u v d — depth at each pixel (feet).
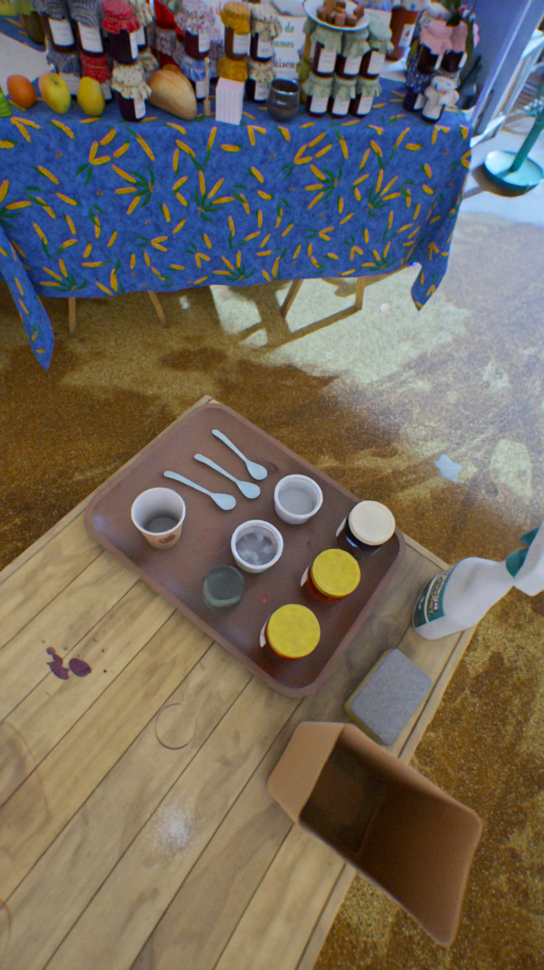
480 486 5.649
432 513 5.372
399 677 1.912
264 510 2.317
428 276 5.840
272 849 1.673
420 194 5.137
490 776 4.127
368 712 1.832
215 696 1.890
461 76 8.924
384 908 3.597
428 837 1.376
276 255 5.379
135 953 1.508
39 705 1.793
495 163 9.408
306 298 6.893
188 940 1.536
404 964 3.471
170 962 1.509
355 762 1.840
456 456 5.824
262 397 5.868
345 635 2.009
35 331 4.933
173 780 1.733
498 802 4.039
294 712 1.901
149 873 1.599
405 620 2.150
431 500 5.457
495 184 9.242
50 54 3.697
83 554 2.101
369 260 5.761
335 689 1.964
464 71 8.875
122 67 3.720
